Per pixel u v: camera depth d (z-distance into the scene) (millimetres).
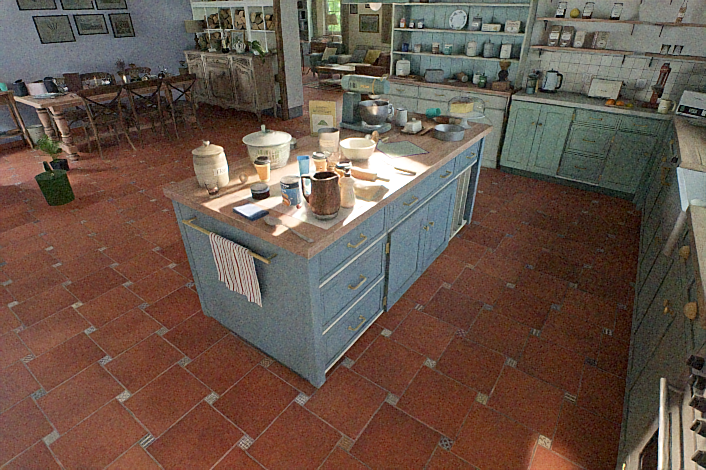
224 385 1934
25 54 5103
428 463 1602
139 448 1643
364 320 1996
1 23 4799
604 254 2987
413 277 2469
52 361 2046
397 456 1628
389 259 2064
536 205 3731
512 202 3786
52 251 2989
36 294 2533
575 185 4084
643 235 2919
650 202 3145
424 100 4694
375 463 1602
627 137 3559
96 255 2945
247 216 1546
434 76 4556
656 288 1897
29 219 3447
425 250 2503
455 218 3019
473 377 1983
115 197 3855
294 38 6077
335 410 1818
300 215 1583
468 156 2733
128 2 5947
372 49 9907
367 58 9809
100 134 5197
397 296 2332
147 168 4558
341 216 1577
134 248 3034
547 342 2192
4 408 1792
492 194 3947
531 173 4302
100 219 3450
